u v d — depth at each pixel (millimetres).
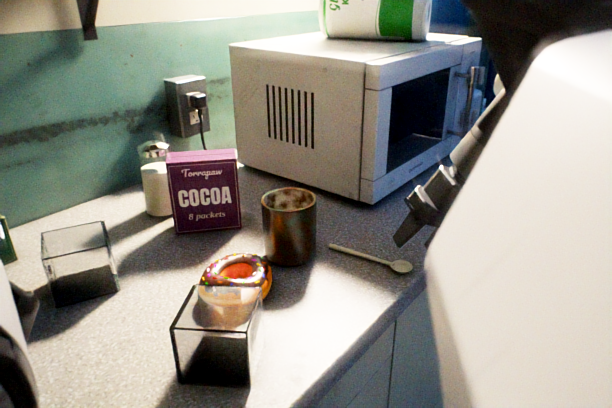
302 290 648
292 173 954
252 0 1094
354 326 582
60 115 819
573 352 65
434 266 112
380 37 993
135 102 926
